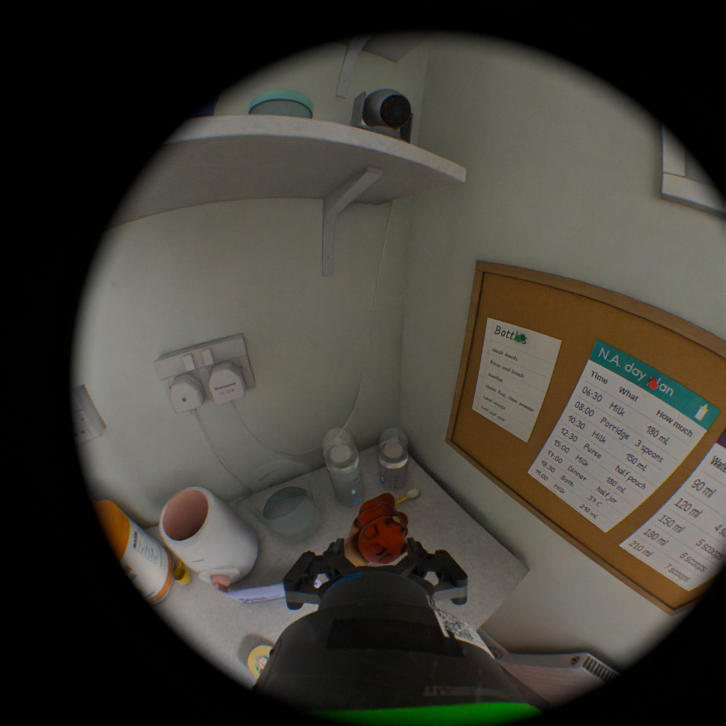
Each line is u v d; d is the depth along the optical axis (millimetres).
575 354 211
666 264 119
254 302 274
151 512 225
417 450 570
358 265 355
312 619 51
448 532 376
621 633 166
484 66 130
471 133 210
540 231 208
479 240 276
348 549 196
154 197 83
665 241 111
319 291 334
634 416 169
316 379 403
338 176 178
